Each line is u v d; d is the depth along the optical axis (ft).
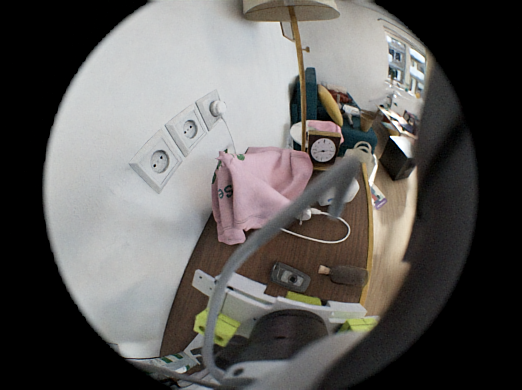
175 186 0.758
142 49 0.209
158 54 0.320
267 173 1.065
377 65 3.551
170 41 0.319
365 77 4.774
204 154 0.961
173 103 0.586
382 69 3.549
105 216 0.323
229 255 0.892
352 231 0.814
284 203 0.737
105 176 0.318
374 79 4.505
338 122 3.450
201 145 0.910
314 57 5.232
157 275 0.609
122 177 0.412
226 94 1.006
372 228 0.781
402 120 3.691
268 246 0.889
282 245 0.875
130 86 0.292
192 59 0.546
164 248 0.693
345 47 3.730
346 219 0.877
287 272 0.725
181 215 0.833
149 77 0.364
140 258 0.507
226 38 0.685
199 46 0.524
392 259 2.208
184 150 0.750
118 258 0.363
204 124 0.882
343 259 0.721
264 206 0.722
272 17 0.774
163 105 0.529
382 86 4.531
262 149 1.372
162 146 0.584
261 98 1.682
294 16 0.558
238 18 0.617
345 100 4.645
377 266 2.293
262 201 0.699
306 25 3.353
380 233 2.770
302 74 1.245
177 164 0.709
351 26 2.111
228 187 0.667
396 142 2.955
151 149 0.524
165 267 0.686
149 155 0.520
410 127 3.111
